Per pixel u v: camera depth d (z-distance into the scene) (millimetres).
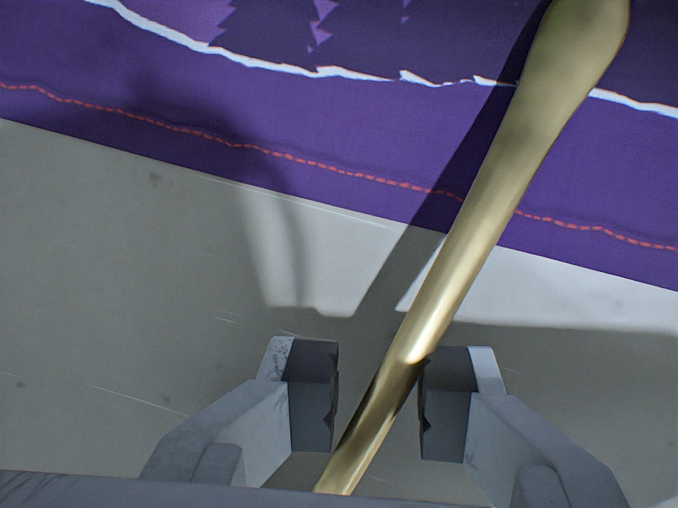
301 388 94
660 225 118
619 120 119
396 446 126
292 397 95
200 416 83
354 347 127
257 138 128
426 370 96
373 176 125
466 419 93
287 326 129
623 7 113
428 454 97
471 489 125
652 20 118
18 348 136
